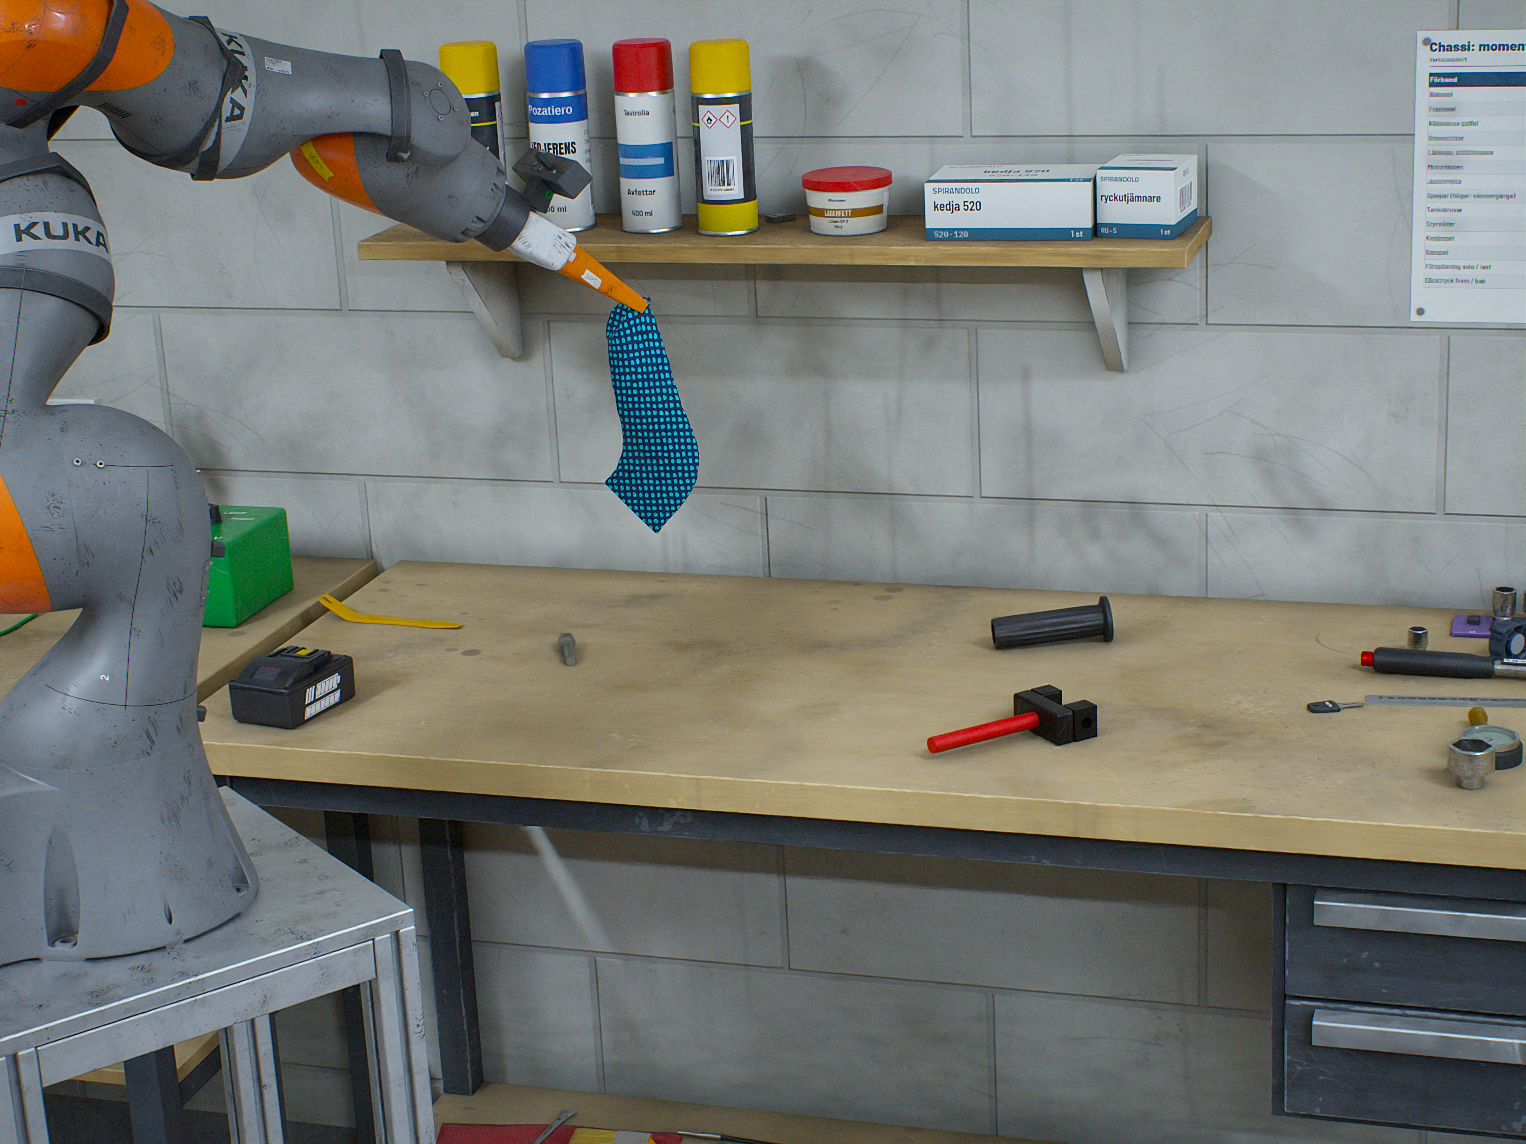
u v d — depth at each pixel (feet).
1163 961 10.150
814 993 10.632
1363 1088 8.142
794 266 9.749
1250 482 9.496
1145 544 9.678
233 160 8.075
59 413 7.273
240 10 10.084
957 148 9.443
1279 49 9.021
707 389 9.993
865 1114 10.730
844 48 9.454
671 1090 10.963
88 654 7.362
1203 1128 10.311
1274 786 7.953
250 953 7.370
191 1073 9.852
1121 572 9.736
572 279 9.032
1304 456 9.412
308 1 9.993
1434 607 9.438
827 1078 10.731
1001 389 9.661
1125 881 10.097
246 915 7.612
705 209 9.333
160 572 7.296
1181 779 8.039
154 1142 9.432
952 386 9.711
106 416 7.298
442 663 9.376
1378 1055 8.096
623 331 9.120
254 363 10.517
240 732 8.814
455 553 10.510
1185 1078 10.269
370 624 9.831
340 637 9.704
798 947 10.591
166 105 7.811
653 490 9.280
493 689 9.095
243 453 10.653
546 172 8.760
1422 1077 8.075
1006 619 9.197
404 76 8.253
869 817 8.126
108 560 7.210
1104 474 9.644
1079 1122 10.460
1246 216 9.220
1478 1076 8.022
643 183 9.400
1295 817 7.730
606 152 9.829
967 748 8.365
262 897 7.726
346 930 7.489
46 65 7.484
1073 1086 10.420
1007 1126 10.558
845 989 10.586
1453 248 9.048
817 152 9.596
